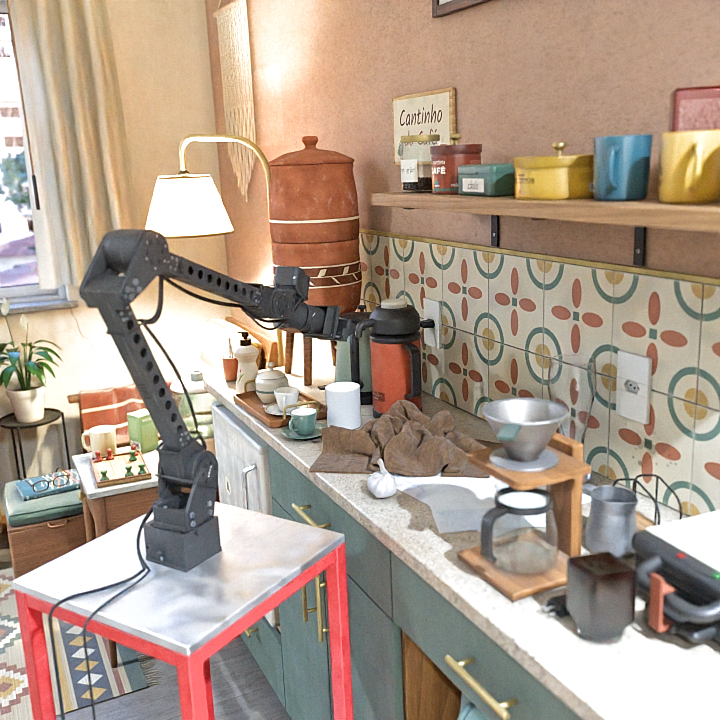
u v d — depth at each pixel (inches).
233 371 93.13
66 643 105.29
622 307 57.99
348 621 60.33
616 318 58.68
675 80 51.66
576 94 59.76
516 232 68.45
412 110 79.86
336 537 58.22
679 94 45.36
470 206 56.46
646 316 56.06
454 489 61.04
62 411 139.26
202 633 47.21
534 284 66.61
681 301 53.14
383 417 68.85
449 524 55.48
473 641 47.49
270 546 57.30
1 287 135.51
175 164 139.14
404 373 75.82
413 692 59.17
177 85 136.75
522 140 66.06
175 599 50.97
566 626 43.33
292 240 86.73
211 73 138.50
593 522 50.43
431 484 62.16
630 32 54.43
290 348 94.91
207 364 132.28
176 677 97.60
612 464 61.28
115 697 94.45
